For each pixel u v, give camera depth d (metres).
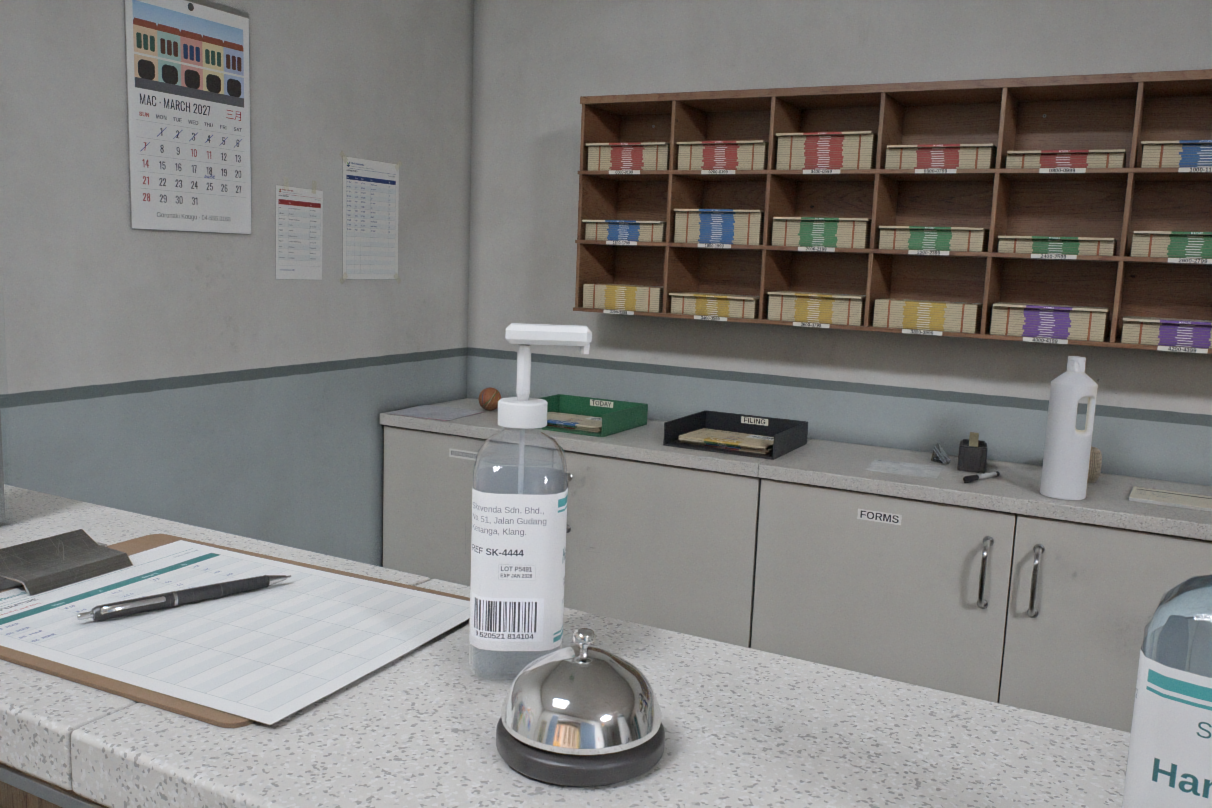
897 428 2.471
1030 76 2.254
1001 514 2.010
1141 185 2.164
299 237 2.391
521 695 0.496
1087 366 2.263
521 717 0.490
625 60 2.698
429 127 2.773
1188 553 1.867
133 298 2.019
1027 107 2.250
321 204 2.443
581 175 2.556
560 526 0.588
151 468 2.096
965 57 2.311
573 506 2.466
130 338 2.022
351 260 2.554
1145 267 2.177
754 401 2.633
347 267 2.544
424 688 0.582
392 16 2.599
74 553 0.761
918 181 2.373
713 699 0.582
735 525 2.275
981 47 2.293
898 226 2.206
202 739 0.513
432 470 2.654
